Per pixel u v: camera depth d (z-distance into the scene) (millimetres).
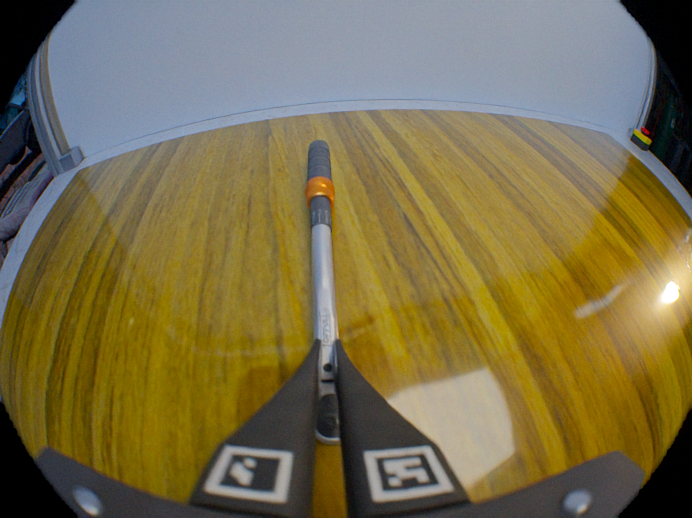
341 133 401
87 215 283
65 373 148
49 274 214
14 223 599
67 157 369
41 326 171
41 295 194
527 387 162
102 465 109
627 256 248
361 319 201
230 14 335
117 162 378
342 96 504
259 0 330
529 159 384
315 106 489
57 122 331
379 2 372
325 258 212
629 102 585
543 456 128
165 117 435
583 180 360
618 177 395
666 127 1529
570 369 167
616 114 626
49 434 105
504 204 297
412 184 313
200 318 196
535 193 318
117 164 372
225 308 203
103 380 153
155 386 157
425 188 309
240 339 187
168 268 227
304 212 277
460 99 551
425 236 258
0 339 140
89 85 320
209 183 315
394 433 66
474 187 316
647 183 412
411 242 252
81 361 159
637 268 235
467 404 158
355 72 471
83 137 386
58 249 241
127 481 108
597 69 495
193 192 303
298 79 459
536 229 271
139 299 204
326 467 134
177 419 145
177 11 298
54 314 182
